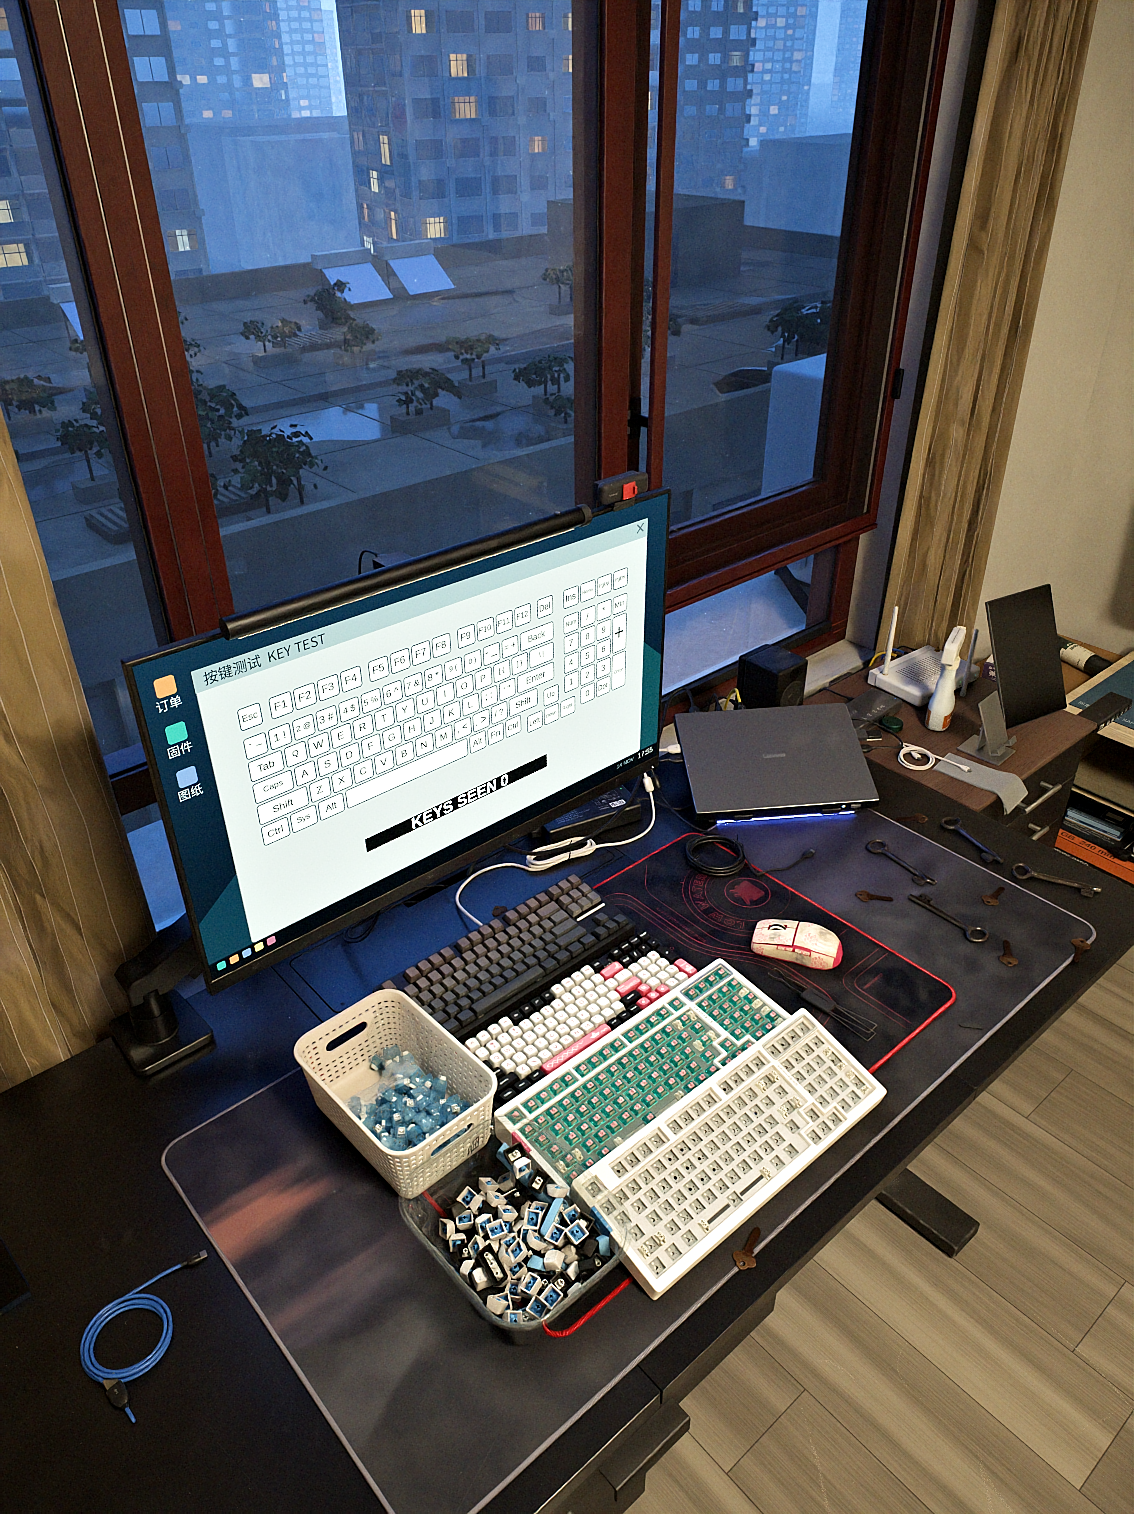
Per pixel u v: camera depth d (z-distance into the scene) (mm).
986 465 2401
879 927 1589
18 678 1190
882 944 1553
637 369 1861
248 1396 1043
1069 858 1726
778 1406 1741
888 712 2158
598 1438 1009
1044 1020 1439
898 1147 1274
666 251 1674
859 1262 1946
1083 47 1997
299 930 1276
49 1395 1045
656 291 1697
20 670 1188
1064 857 1728
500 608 1277
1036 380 2580
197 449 1384
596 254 1693
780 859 1725
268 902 1227
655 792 1889
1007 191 2013
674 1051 1350
